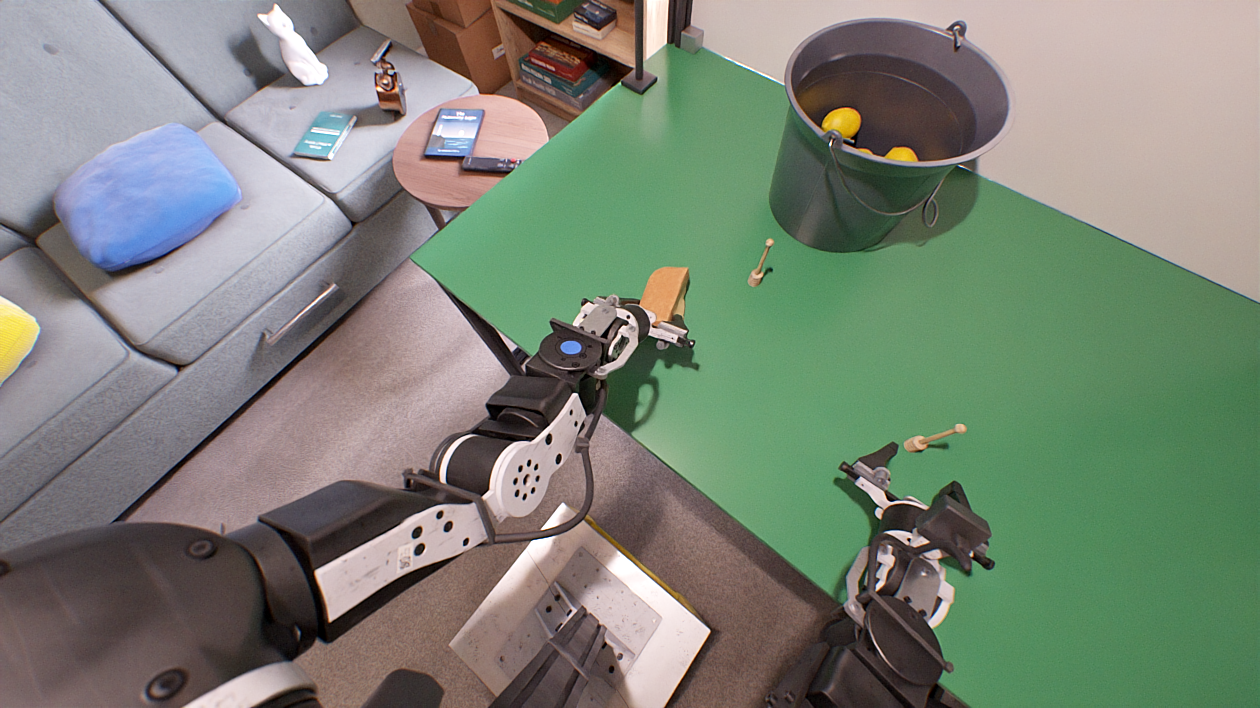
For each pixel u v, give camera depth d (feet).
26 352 3.458
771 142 2.877
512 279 2.510
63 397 3.407
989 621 1.779
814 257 2.507
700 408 2.172
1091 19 1.966
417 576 0.886
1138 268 2.414
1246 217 2.107
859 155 1.810
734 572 4.029
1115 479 1.981
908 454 2.052
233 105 4.760
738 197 2.700
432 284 5.393
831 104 2.480
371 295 5.356
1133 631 1.750
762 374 2.233
